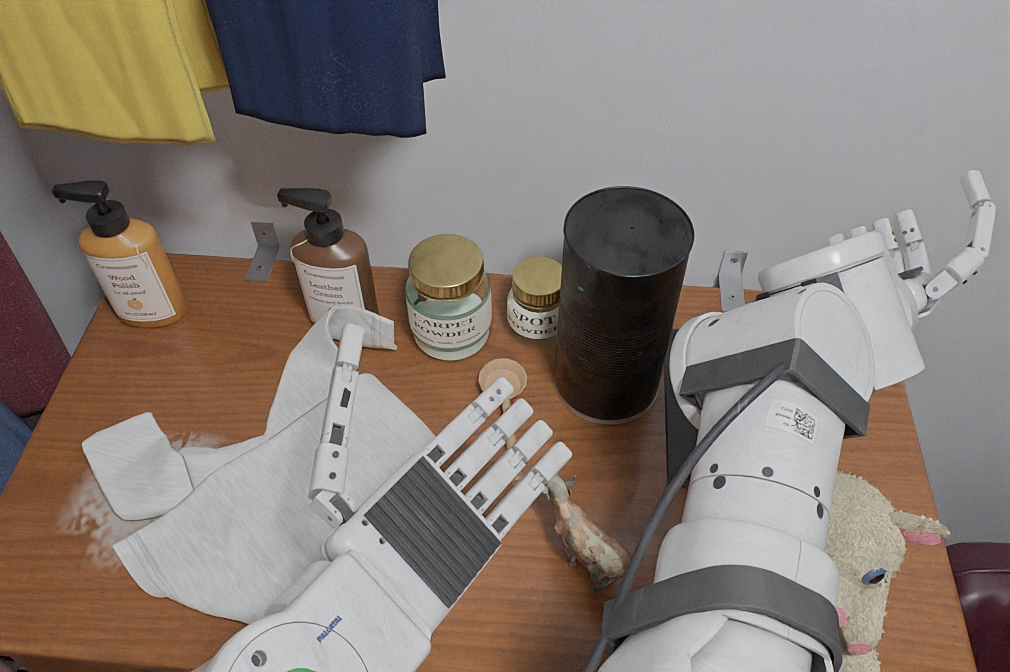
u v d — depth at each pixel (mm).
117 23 557
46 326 955
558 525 664
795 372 447
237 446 743
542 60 727
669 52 710
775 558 413
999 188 787
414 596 475
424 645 418
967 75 701
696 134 771
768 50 700
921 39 680
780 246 868
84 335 858
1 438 912
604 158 802
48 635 665
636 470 755
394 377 821
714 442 469
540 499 737
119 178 879
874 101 728
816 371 458
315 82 577
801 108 740
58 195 746
